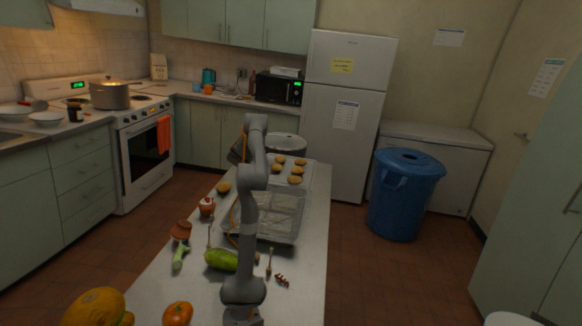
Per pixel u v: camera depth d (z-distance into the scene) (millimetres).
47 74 2552
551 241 1613
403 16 3267
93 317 783
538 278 1667
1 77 2290
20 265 1969
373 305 2148
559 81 2410
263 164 733
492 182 2963
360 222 3049
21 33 2371
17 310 1935
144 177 2850
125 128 2481
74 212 2232
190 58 3729
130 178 2649
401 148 2980
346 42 2744
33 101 2207
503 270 1913
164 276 1026
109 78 2490
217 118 3334
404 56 3398
